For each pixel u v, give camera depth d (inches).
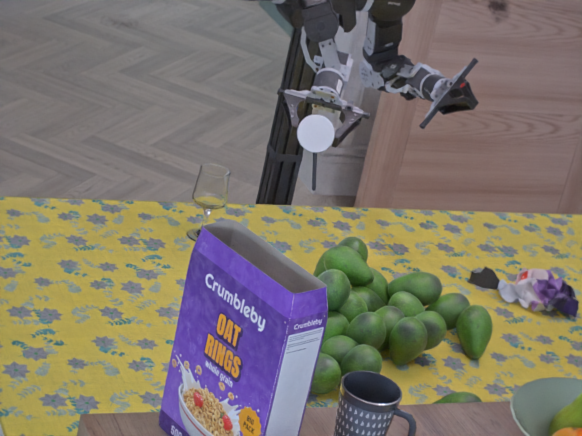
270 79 236.85
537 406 81.12
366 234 117.84
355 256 103.03
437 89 116.20
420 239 119.18
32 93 210.03
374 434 75.10
